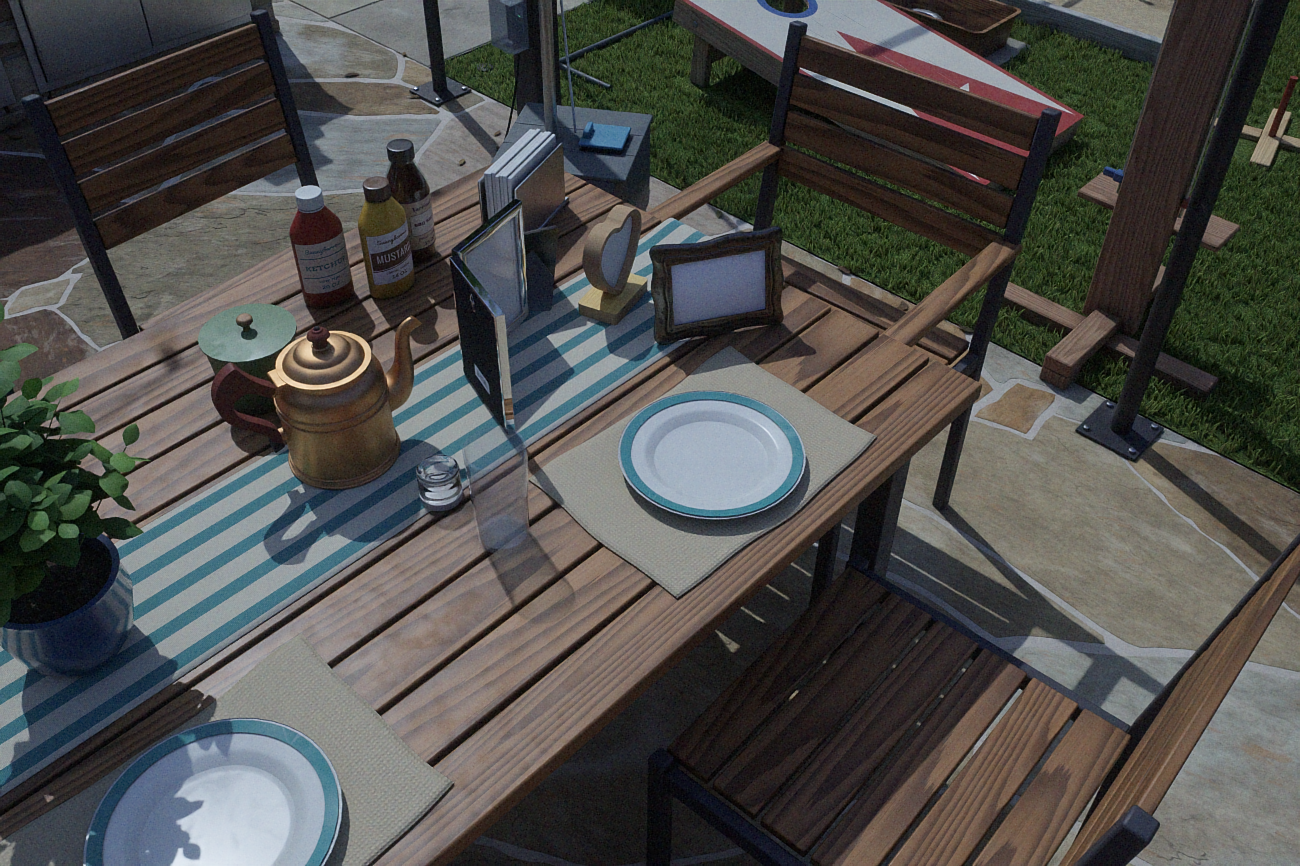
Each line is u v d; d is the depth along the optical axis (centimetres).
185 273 320.2
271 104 236.8
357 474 154.5
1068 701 167.5
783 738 162.6
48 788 122.2
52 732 127.1
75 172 211.5
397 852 117.5
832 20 390.6
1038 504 258.4
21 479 113.1
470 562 146.1
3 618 116.7
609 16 442.2
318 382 145.9
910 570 243.9
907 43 387.8
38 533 111.3
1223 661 120.7
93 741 126.5
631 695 132.9
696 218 342.9
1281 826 201.5
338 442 150.0
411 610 141.4
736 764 159.6
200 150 228.4
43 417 118.4
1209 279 320.1
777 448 159.4
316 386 145.7
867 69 220.8
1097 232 339.4
